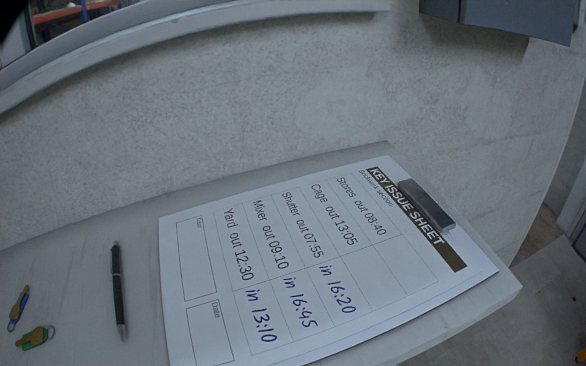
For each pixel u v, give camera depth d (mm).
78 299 270
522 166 675
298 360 229
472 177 620
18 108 237
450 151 546
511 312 1217
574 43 468
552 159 721
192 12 274
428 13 334
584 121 1267
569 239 1503
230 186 404
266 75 354
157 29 248
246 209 361
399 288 274
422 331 245
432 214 331
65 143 298
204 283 285
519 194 755
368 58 381
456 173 592
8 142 252
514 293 265
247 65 338
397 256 301
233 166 418
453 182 606
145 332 248
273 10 279
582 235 1353
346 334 243
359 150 455
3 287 269
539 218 1657
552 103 569
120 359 225
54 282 285
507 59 448
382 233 325
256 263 302
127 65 281
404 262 295
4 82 268
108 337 240
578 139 1352
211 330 248
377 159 429
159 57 292
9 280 279
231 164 415
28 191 305
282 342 240
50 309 256
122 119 317
